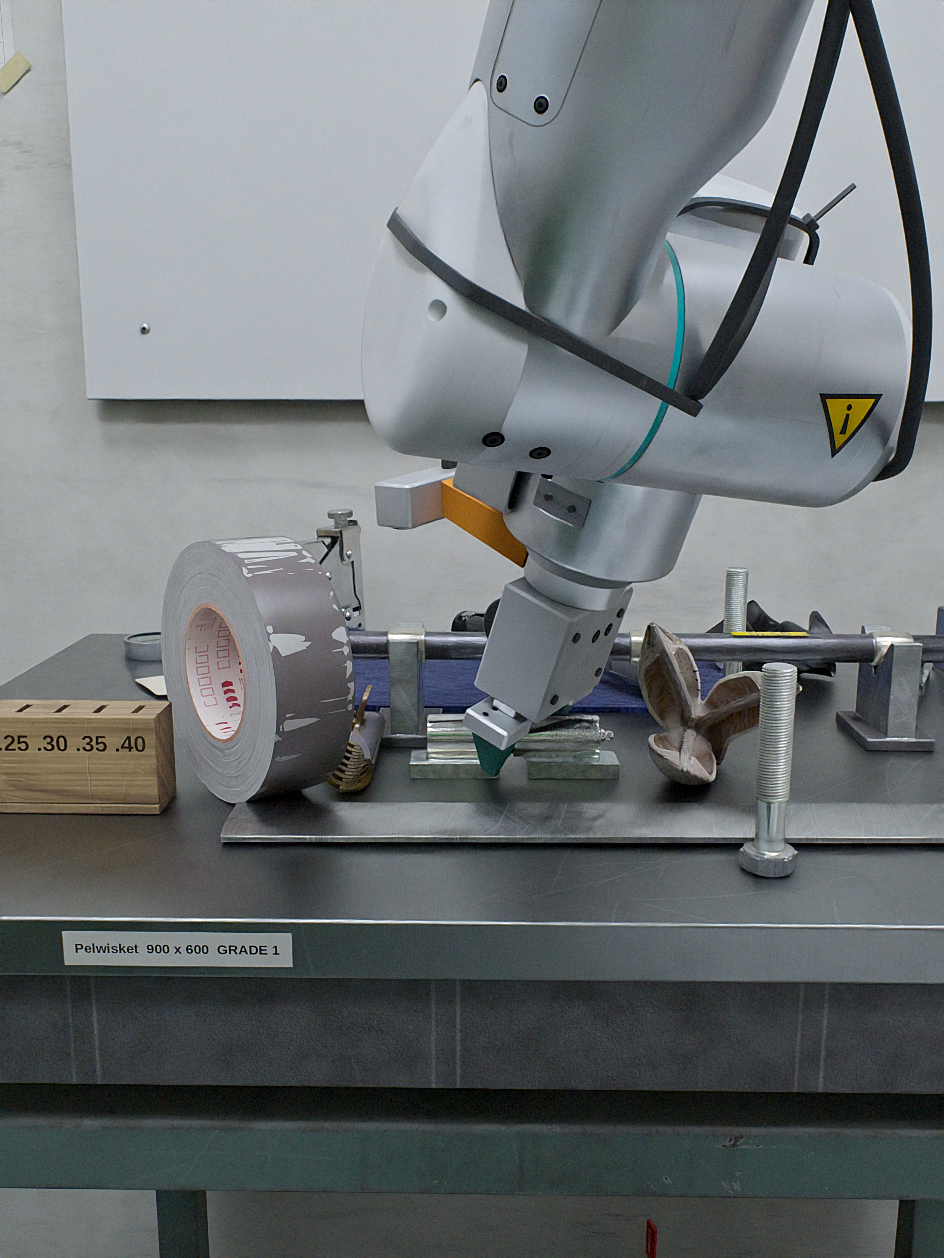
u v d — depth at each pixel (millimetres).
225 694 657
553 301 378
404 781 661
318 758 595
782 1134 558
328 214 1026
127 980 514
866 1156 560
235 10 992
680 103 348
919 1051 515
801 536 1108
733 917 489
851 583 1117
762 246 381
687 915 491
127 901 502
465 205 373
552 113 354
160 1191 1096
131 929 487
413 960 488
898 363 443
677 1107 576
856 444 448
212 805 621
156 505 1112
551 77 351
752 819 581
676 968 487
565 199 362
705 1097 584
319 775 611
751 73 353
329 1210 1269
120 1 992
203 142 1015
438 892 513
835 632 1127
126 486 1108
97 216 1029
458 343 375
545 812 590
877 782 662
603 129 351
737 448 434
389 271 419
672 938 484
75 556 1123
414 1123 563
